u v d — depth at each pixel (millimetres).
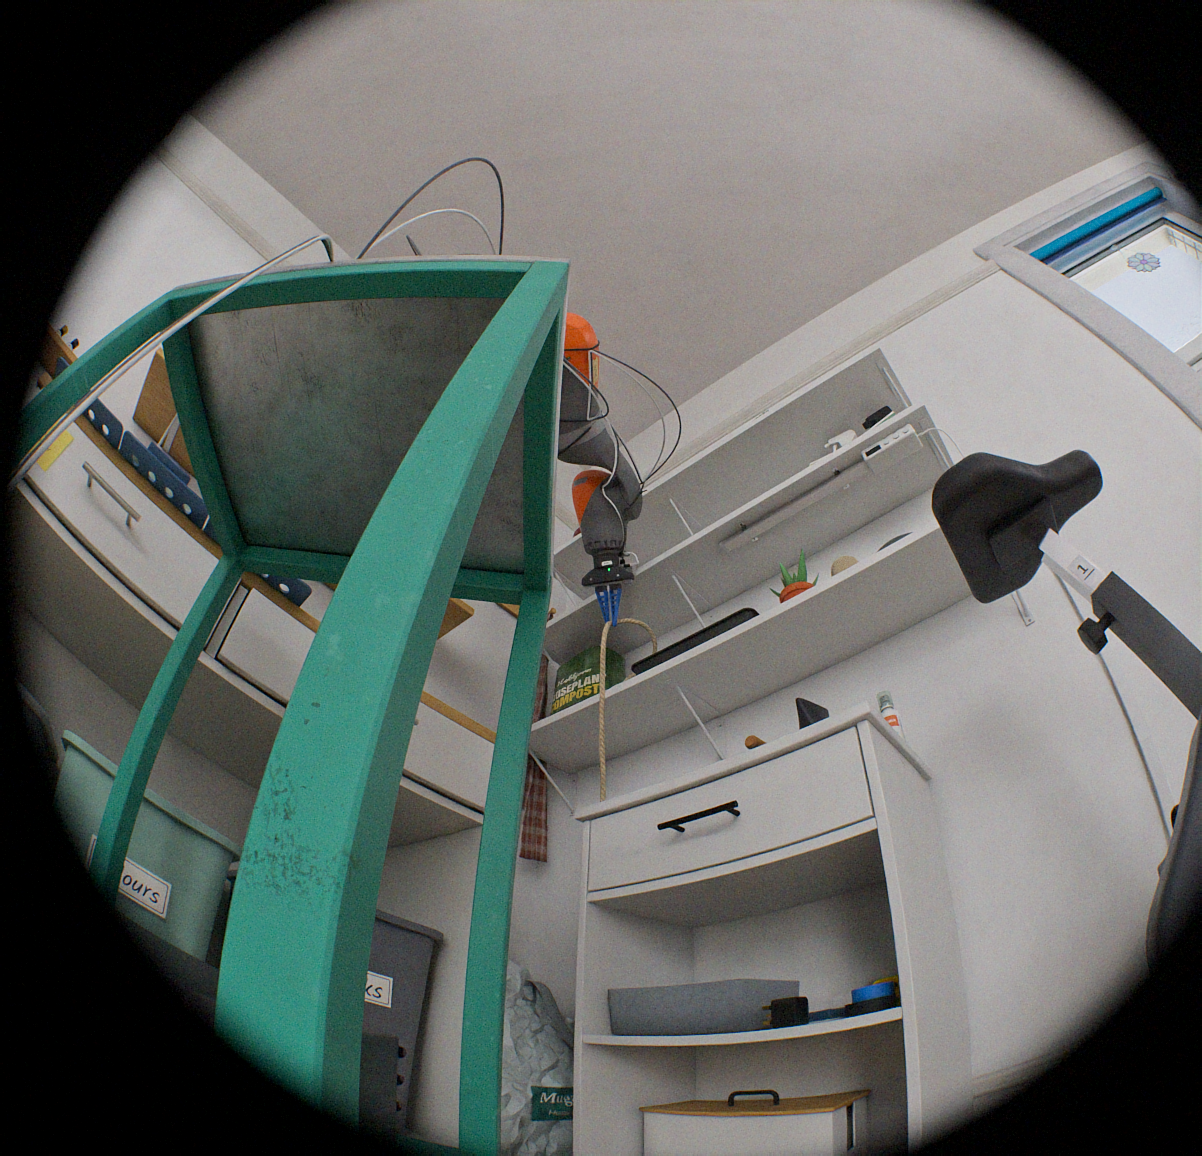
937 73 1376
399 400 500
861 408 1499
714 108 1595
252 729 701
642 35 1385
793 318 2172
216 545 672
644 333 2229
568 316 1152
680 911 871
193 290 379
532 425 495
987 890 703
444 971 695
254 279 387
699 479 1664
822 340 2025
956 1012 525
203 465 502
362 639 145
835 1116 456
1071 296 1244
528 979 797
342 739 122
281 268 404
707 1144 500
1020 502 630
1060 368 1185
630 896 795
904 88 1453
